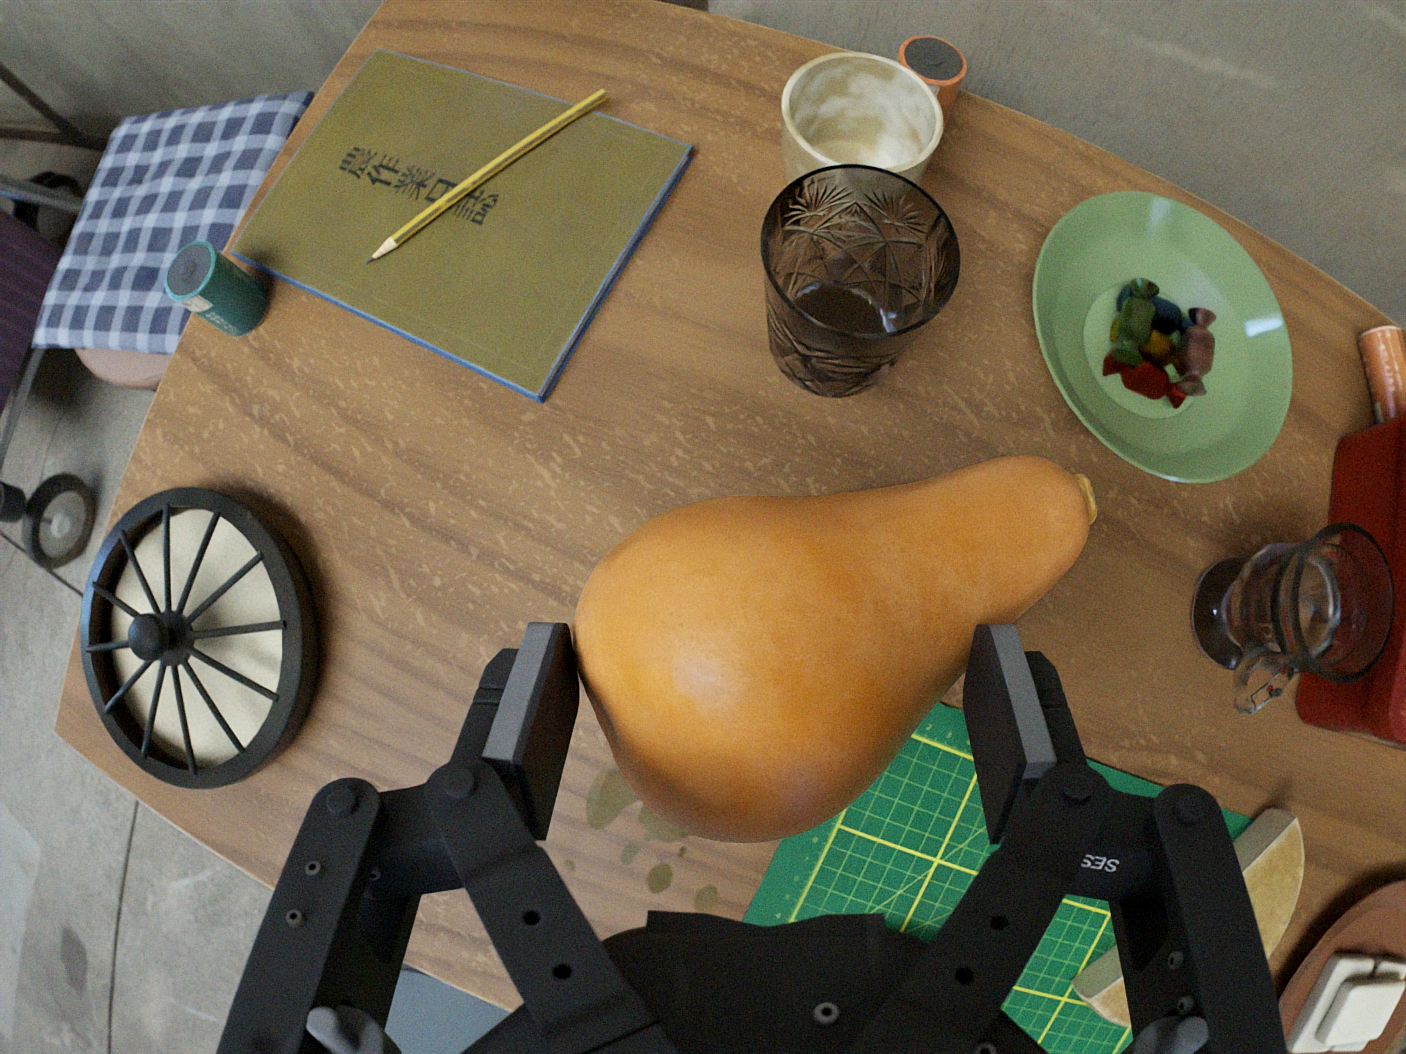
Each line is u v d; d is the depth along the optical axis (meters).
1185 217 0.358
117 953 0.888
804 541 0.146
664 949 0.098
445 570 0.382
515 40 0.423
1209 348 0.348
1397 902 0.321
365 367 0.397
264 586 0.378
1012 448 0.381
